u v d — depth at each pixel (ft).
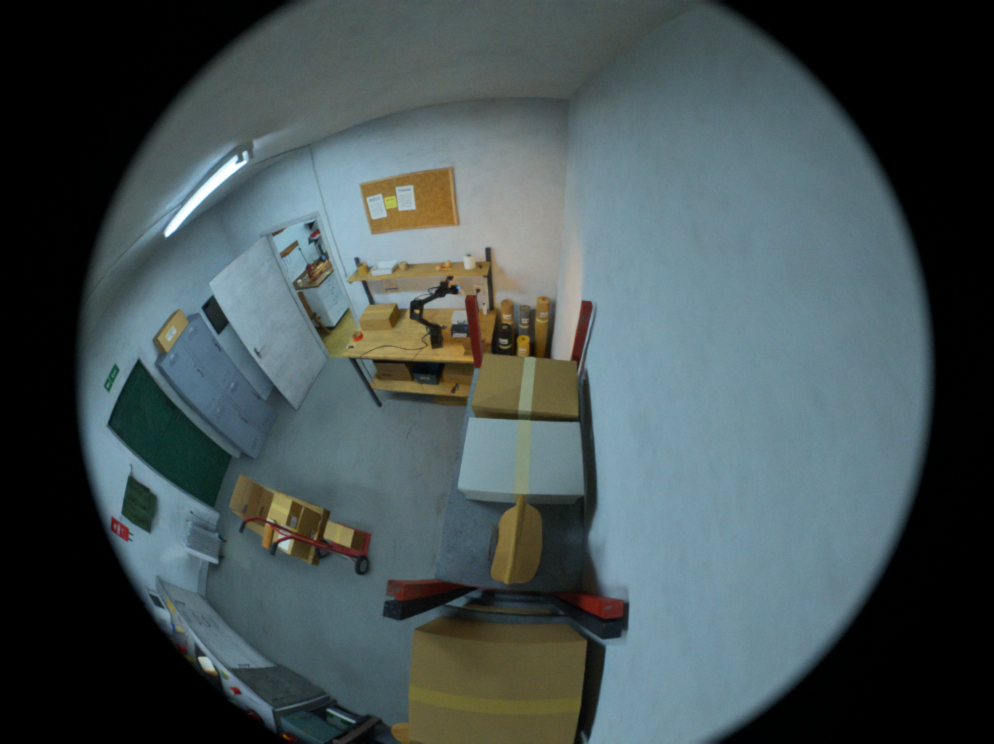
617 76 1.229
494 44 1.067
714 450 0.805
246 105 0.597
